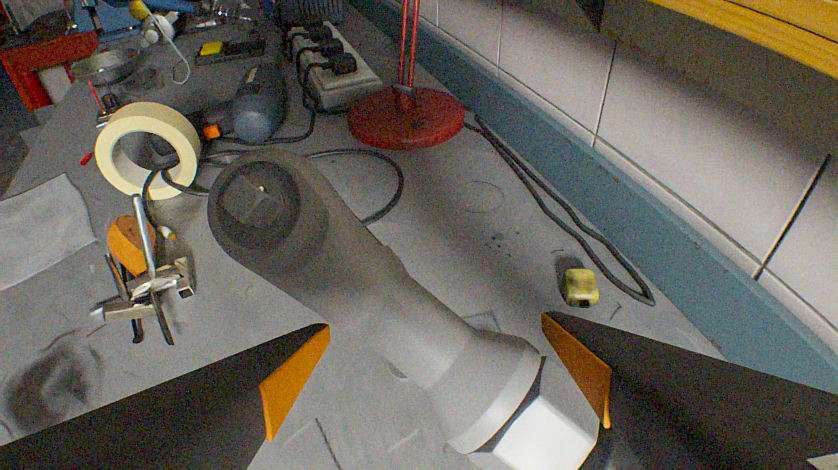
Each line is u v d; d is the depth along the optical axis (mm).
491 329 361
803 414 54
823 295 250
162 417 70
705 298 333
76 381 333
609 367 86
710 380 72
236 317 381
